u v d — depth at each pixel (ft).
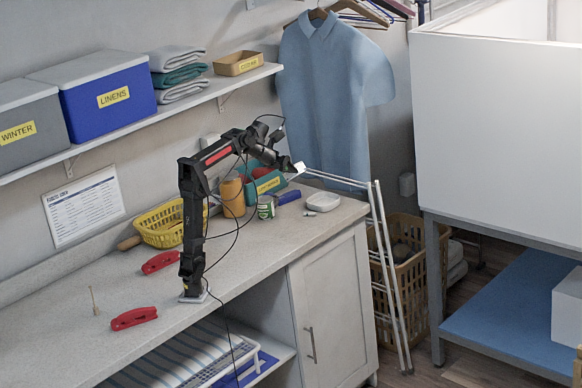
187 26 10.133
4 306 9.059
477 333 11.261
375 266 11.717
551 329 10.835
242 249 9.609
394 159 13.990
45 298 9.134
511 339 11.043
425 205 10.686
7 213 8.908
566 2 12.109
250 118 11.275
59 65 8.833
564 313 10.581
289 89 11.131
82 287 9.257
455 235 15.410
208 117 10.713
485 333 11.238
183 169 8.476
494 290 12.180
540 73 8.766
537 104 8.942
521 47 8.800
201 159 8.355
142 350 8.075
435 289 11.251
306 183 12.444
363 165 10.648
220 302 8.732
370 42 10.033
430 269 11.164
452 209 10.392
